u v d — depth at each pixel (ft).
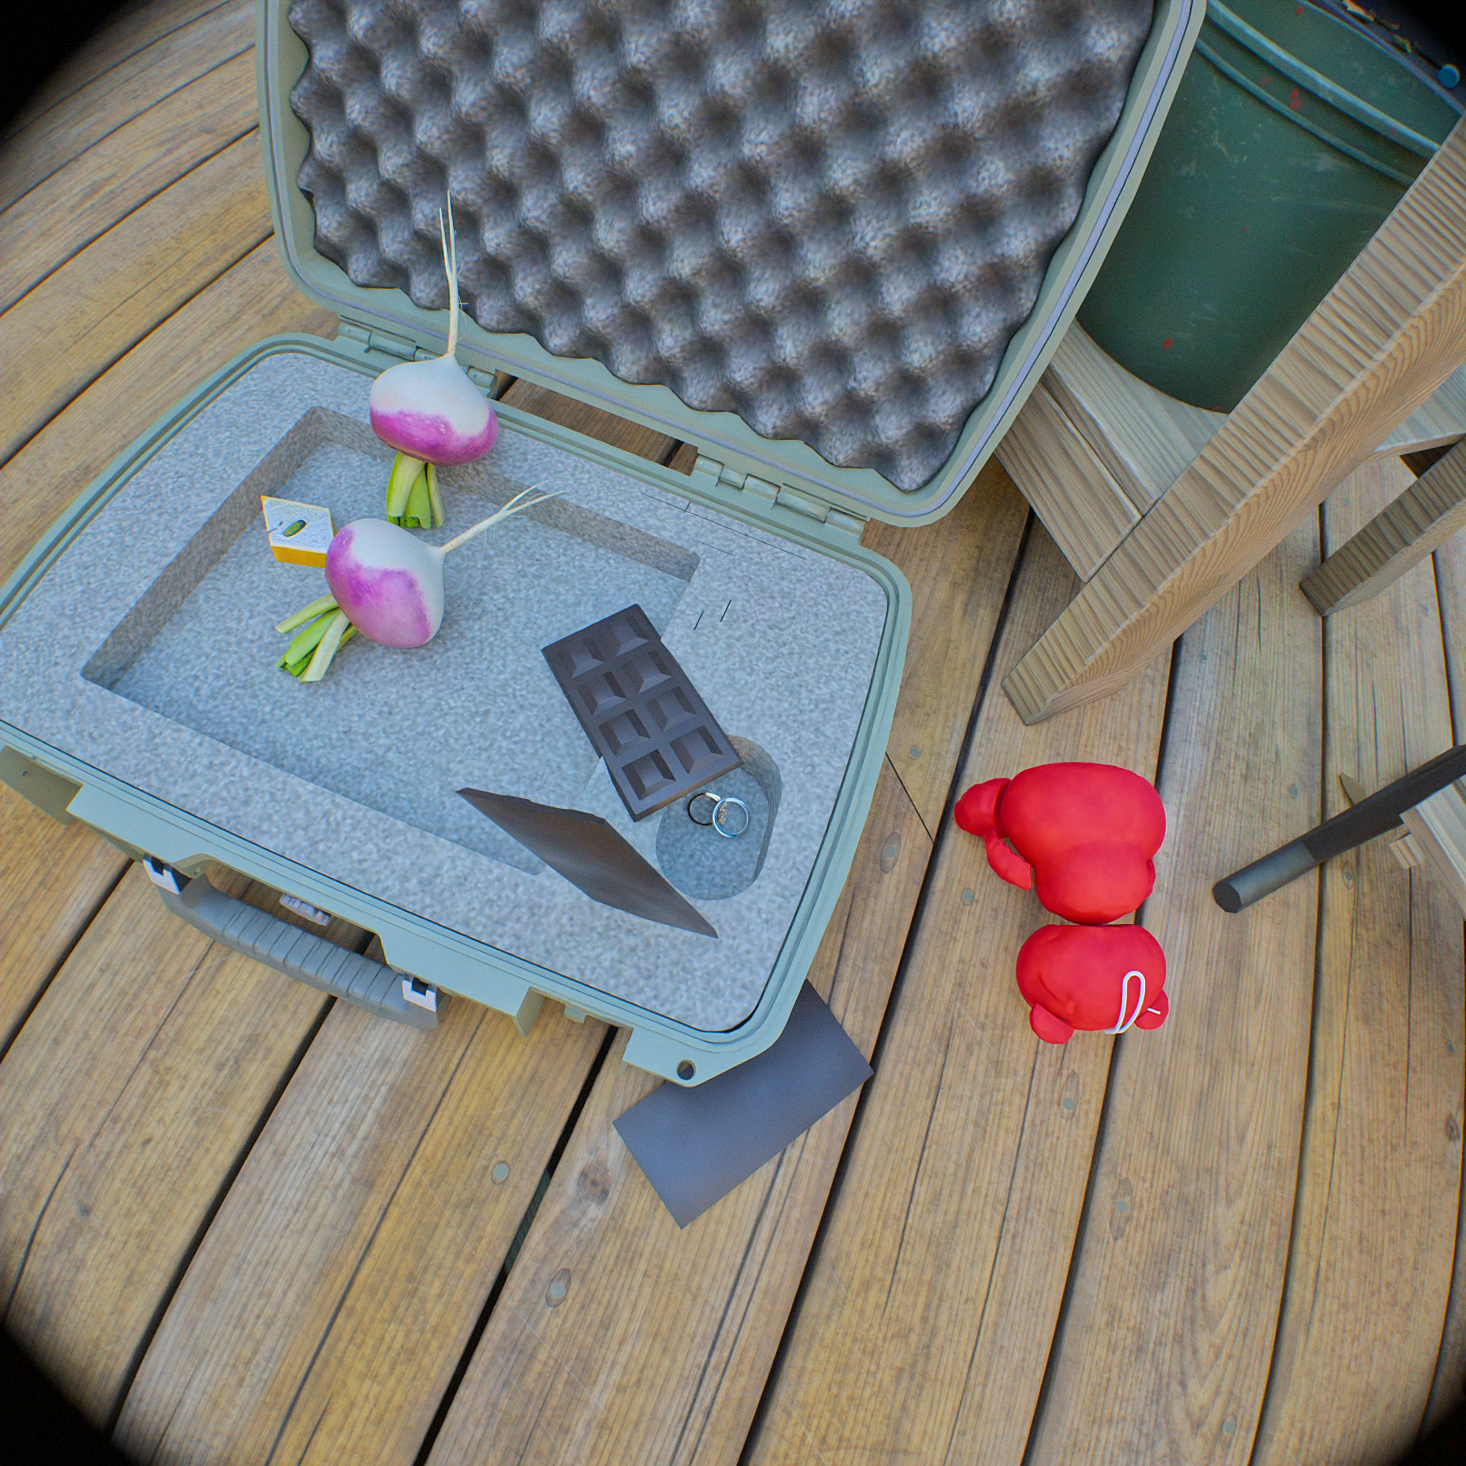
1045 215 1.321
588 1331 1.265
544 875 1.317
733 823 1.552
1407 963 1.881
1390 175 1.112
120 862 1.445
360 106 1.432
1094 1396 1.343
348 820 1.295
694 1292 1.321
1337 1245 1.539
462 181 1.492
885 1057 1.561
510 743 1.514
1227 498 1.311
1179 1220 1.514
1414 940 1.916
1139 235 1.435
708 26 1.232
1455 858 1.371
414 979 1.254
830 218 1.431
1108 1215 1.496
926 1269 1.401
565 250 1.551
